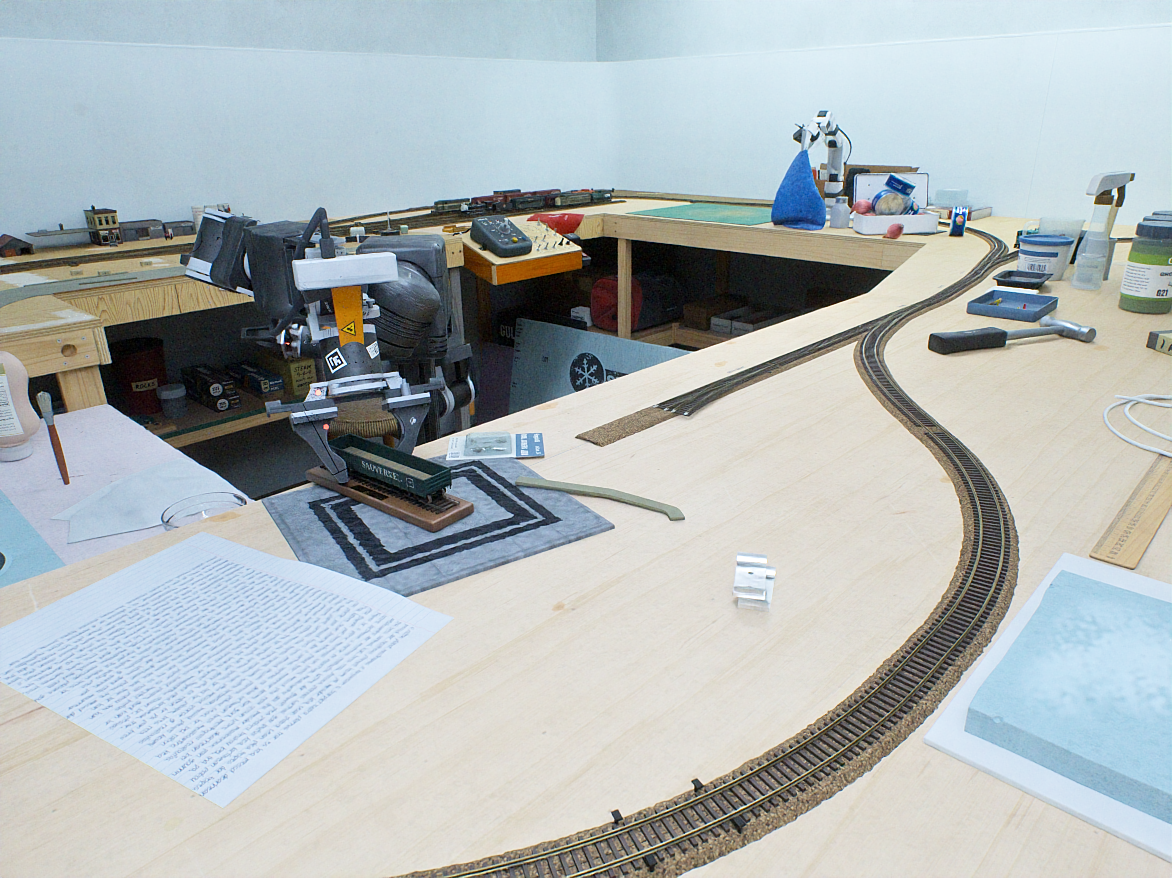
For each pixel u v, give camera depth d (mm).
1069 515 768
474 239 2634
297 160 2980
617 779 472
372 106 3138
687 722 515
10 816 453
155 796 465
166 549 731
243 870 419
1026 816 443
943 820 442
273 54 2827
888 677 539
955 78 2835
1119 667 521
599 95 3894
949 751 484
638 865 410
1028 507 784
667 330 3484
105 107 2508
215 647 595
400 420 831
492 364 3645
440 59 3299
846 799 456
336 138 3066
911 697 523
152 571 696
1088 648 542
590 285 3536
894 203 2455
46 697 546
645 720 518
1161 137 2483
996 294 1612
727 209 3158
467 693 544
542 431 990
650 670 564
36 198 2440
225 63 2723
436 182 3430
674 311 3517
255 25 2782
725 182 3593
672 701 534
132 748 500
